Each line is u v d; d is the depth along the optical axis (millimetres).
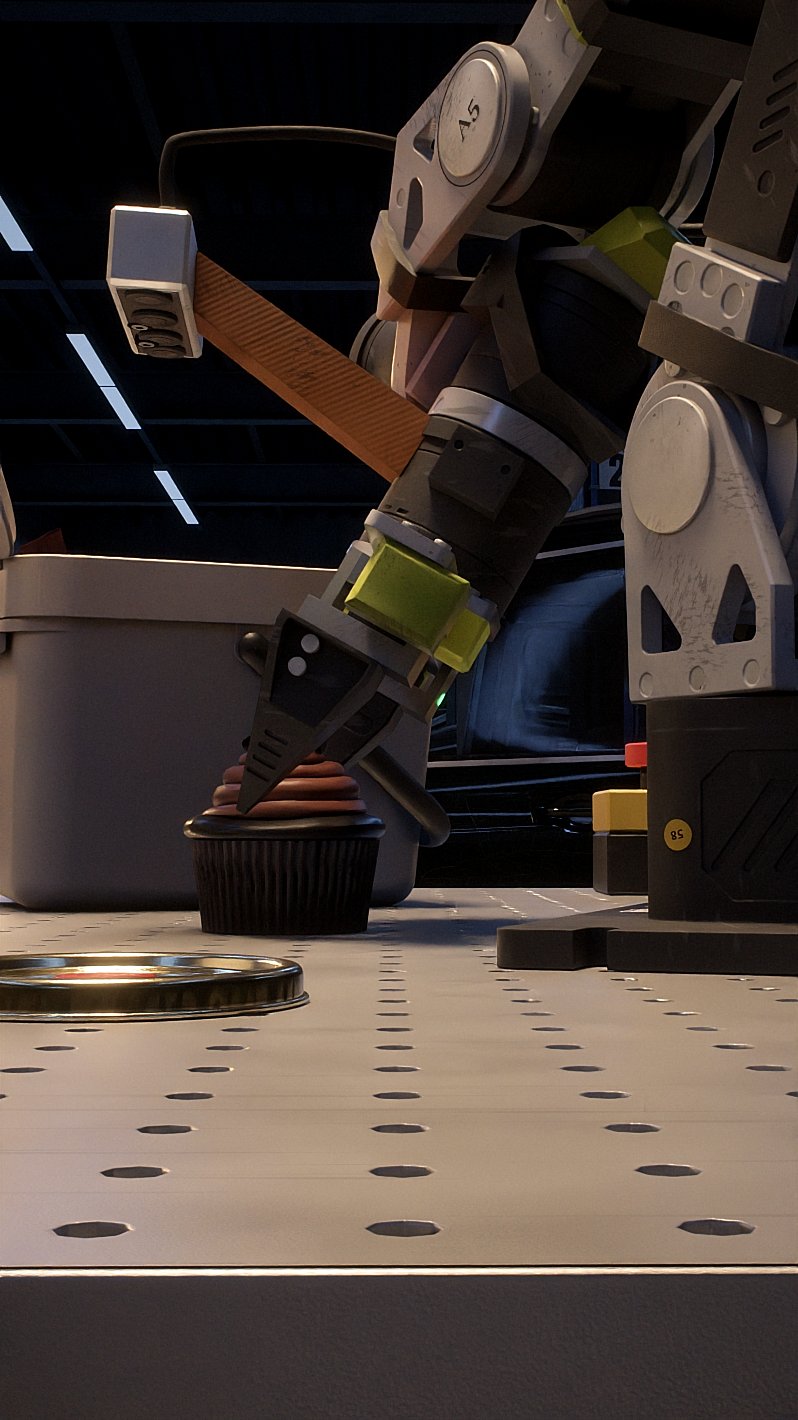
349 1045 282
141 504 19964
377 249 648
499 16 8034
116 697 758
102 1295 137
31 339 15371
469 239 678
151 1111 215
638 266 594
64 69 10101
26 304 14672
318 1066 256
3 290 14055
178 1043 285
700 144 605
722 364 485
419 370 642
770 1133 199
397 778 789
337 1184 170
